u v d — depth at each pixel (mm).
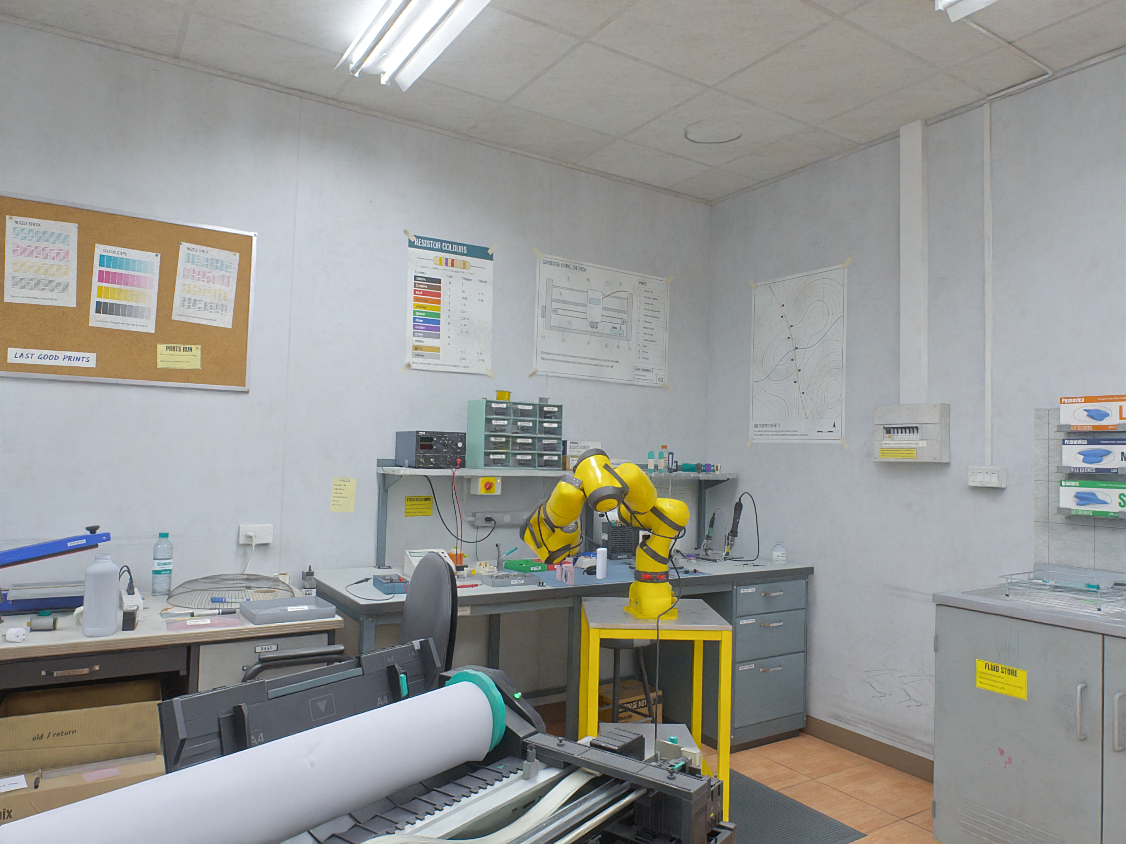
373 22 2470
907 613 3215
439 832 759
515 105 3205
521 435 3356
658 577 2584
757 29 2586
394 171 3344
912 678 3180
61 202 2663
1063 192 2769
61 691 2259
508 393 3403
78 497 2683
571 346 3812
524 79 2981
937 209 3186
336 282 3195
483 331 3554
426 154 3426
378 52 2648
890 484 3313
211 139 2946
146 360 2798
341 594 2604
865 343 3453
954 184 3127
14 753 2006
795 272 3813
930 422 3080
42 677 2024
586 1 2454
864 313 3464
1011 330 2907
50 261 2644
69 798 1956
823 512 3603
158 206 2842
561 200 3808
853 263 3526
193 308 2887
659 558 2601
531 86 3037
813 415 3673
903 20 2503
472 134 3512
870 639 3357
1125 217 2596
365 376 3252
